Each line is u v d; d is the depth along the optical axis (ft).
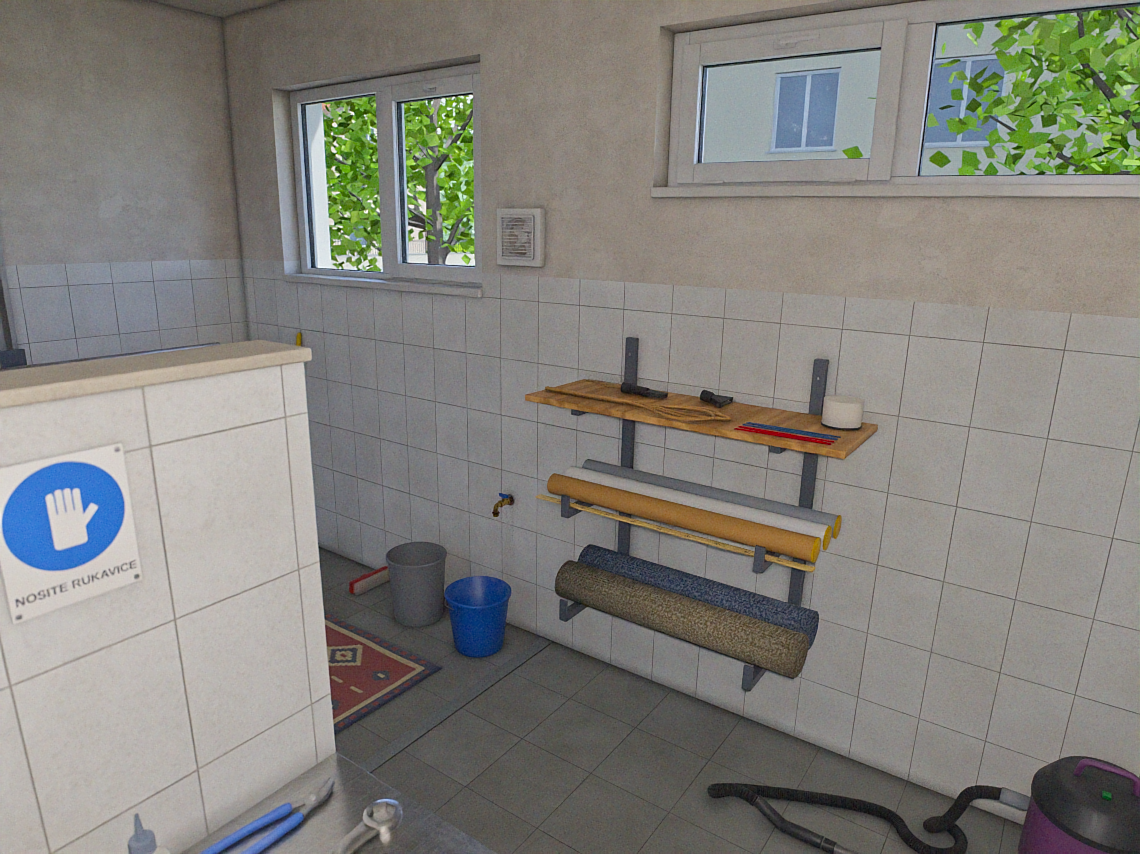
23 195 10.433
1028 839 6.550
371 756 8.311
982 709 7.475
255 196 12.751
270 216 12.618
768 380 8.089
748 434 6.947
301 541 3.804
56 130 10.628
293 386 3.611
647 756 8.439
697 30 8.090
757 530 7.289
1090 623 6.749
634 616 8.312
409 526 12.159
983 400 6.899
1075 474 6.583
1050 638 6.973
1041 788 6.456
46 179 10.635
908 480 7.447
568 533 10.204
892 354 7.288
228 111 12.697
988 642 7.311
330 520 13.431
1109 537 6.525
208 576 3.401
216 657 3.503
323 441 13.054
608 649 10.221
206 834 3.609
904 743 8.031
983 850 7.148
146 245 11.967
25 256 10.586
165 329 12.458
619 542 9.605
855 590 8.005
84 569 2.929
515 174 9.471
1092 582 6.674
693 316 8.448
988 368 6.819
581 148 8.834
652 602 8.202
